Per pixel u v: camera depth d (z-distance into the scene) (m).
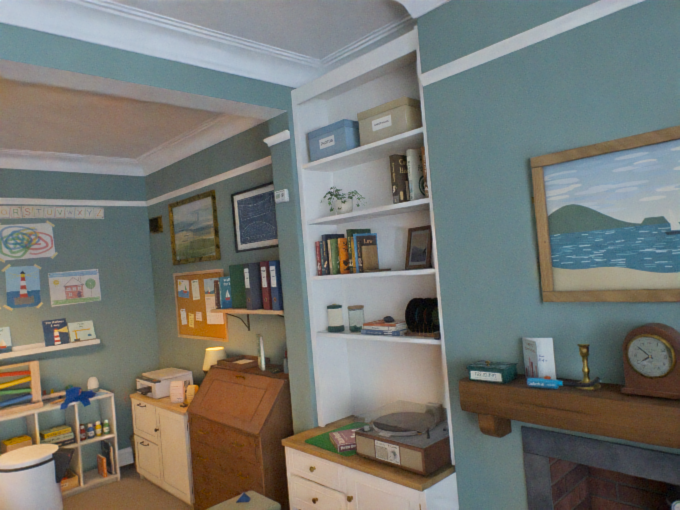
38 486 3.120
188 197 4.436
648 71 1.611
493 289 2.046
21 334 4.346
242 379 3.444
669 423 1.453
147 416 4.230
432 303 2.421
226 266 4.100
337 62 2.933
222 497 3.359
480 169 2.061
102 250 4.838
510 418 1.817
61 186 4.634
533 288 1.924
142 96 2.525
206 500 3.524
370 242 2.756
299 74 2.977
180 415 3.765
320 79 2.780
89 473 4.533
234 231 3.945
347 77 2.629
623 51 1.660
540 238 1.864
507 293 2.002
